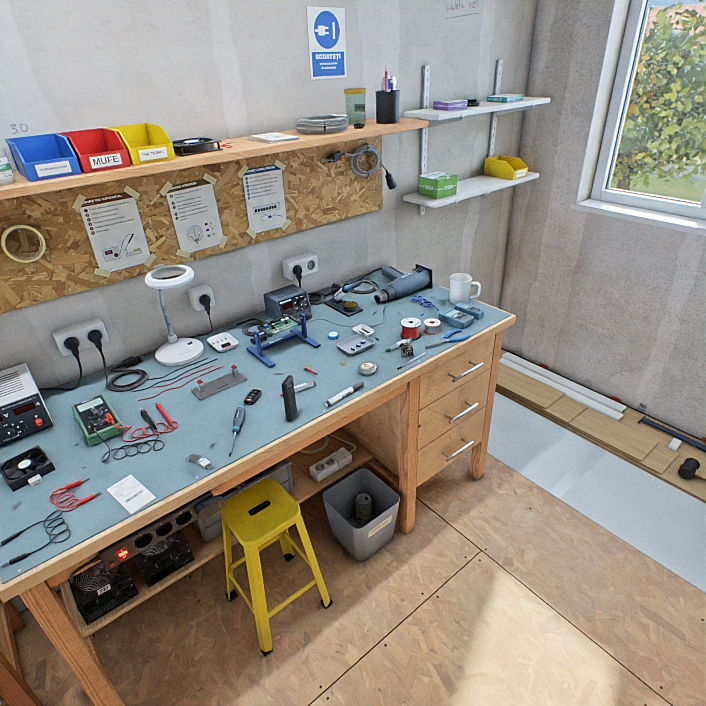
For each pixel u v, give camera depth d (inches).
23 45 44.50
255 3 55.67
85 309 56.75
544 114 90.53
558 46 84.39
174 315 64.08
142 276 59.47
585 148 87.03
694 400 88.03
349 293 75.92
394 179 79.23
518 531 74.63
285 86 61.68
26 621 65.53
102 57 48.59
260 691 57.23
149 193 55.56
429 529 75.59
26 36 44.40
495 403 101.33
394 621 63.64
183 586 69.04
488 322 66.24
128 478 44.10
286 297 67.11
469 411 72.55
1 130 45.83
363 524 76.74
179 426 50.10
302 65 62.03
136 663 60.43
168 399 54.15
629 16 78.96
